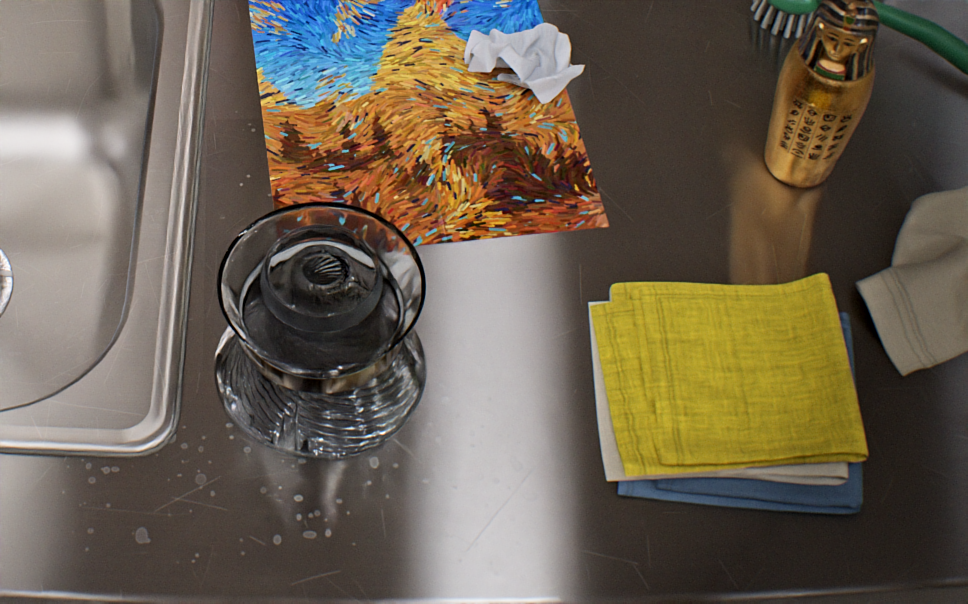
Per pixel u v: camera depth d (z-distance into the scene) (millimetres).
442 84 981
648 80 978
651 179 916
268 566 738
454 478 771
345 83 984
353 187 919
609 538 740
